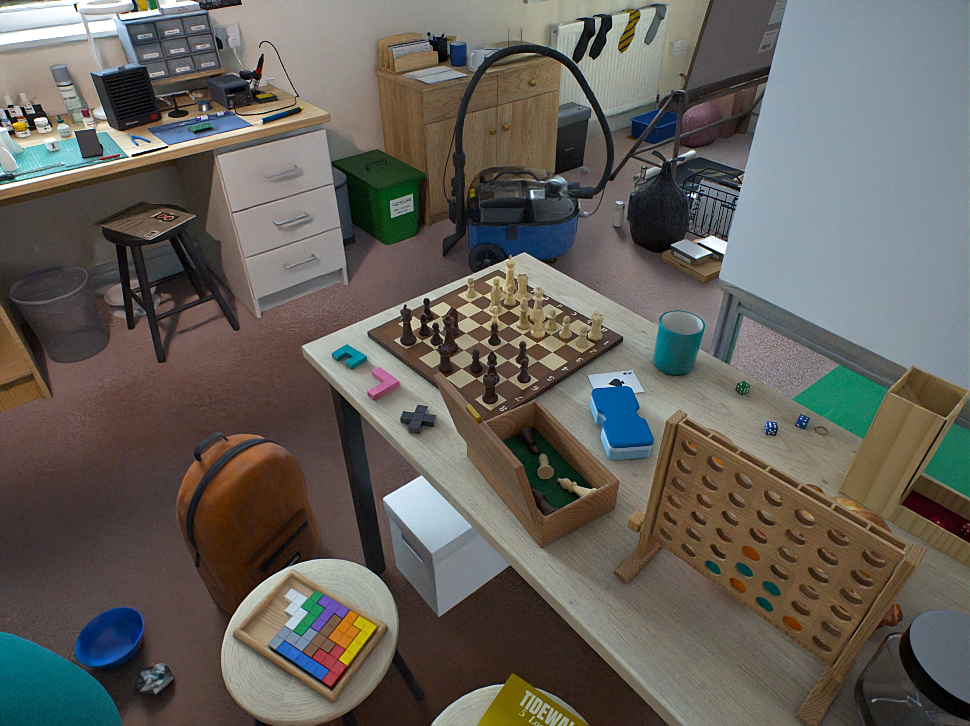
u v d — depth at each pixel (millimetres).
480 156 3314
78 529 1860
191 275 2688
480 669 1534
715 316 2691
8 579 1733
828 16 959
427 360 1232
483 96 3146
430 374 1199
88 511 1911
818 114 1024
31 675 1150
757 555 738
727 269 1273
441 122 3061
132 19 2307
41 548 1810
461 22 3339
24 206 2502
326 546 1810
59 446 2122
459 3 3280
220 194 2400
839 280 1100
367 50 3087
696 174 3145
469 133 3199
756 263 1216
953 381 1015
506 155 3425
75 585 1717
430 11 3200
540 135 3514
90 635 1566
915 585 864
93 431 2177
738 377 1207
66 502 1938
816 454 1052
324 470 2033
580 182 3790
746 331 2606
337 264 2798
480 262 3057
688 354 1178
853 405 1913
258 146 2336
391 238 3176
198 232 2904
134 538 1834
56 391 2340
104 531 1854
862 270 1063
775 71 1052
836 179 1040
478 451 934
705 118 4100
